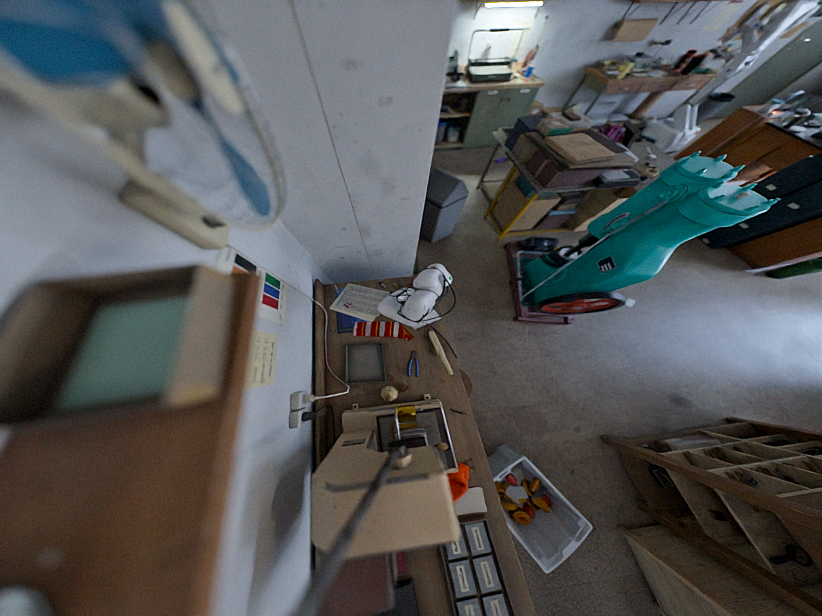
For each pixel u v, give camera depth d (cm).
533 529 123.2
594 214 199.8
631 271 113.8
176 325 23.8
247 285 27.0
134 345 22.8
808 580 86.6
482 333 189.4
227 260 51.6
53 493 17.4
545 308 168.1
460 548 68.4
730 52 256.3
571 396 164.7
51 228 24.5
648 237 105.1
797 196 182.1
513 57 247.5
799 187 183.9
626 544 126.3
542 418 157.7
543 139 156.8
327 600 39.8
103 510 16.9
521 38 235.1
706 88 259.8
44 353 21.1
